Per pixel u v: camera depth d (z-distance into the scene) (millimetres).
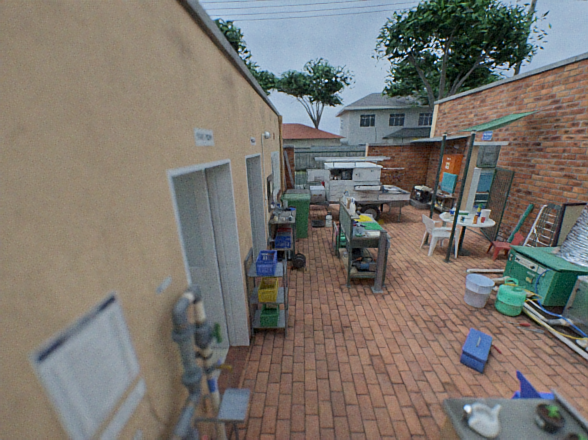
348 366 2404
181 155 1222
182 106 1237
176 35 1184
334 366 2407
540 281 3250
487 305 3260
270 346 2662
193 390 1113
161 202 1045
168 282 1088
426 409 2004
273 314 2971
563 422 1128
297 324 2981
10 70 507
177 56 1192
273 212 4771
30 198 542
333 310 3219
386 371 2346
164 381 1055
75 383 641
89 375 683
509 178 4680
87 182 686
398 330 2854
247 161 3547
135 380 874
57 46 606
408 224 6560
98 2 730
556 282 3074
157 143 1020
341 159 6197
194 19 1373
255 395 2143
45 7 578
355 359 2481
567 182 3991
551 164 4242
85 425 669
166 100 1091
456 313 3120
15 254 513
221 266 2354
